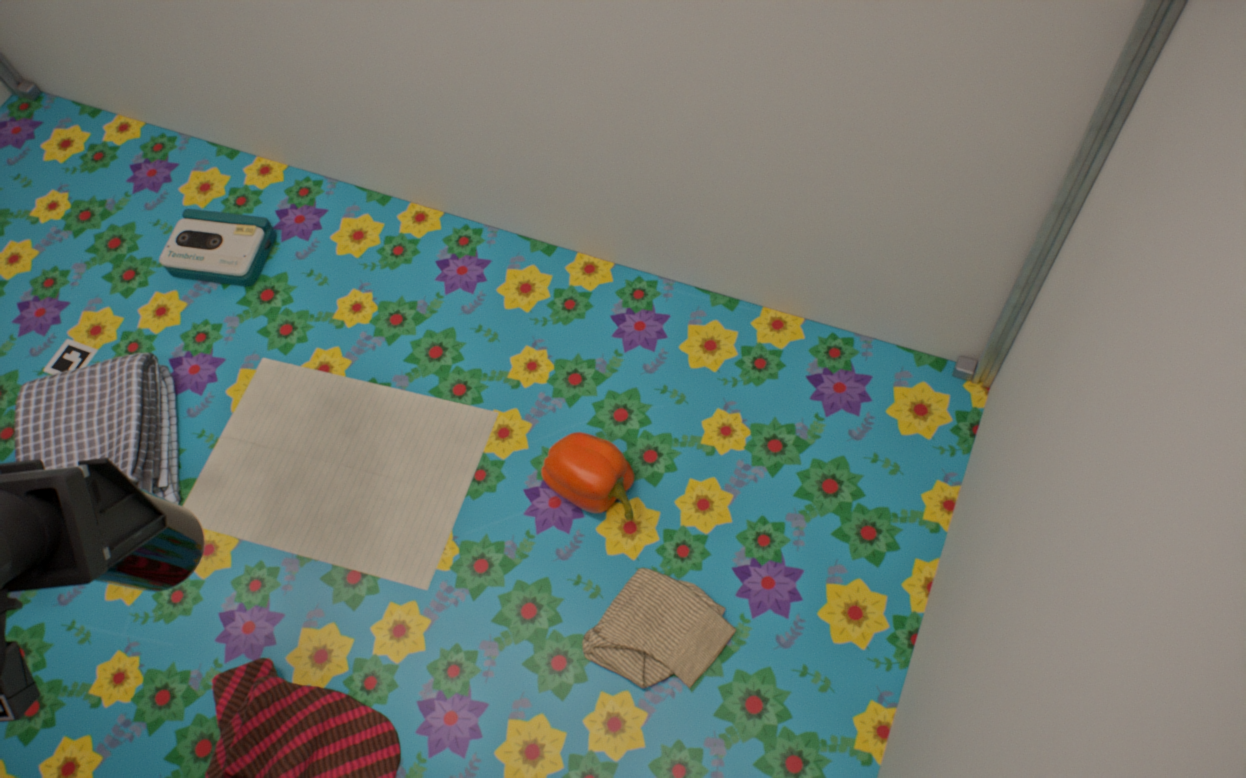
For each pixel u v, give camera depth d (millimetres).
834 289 1039
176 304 1207
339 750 926
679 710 920
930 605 903
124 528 677
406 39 977
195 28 1114
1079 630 354
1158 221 461
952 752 532
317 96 1130
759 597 963
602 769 903
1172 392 338
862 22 741
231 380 1147
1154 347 385
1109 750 279
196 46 1145
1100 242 620
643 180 1012
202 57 1159
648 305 1139
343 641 984
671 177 989
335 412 1112
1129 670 285
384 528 1038
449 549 1019
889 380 1062
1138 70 663
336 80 1087
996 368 1010
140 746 956
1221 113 411
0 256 1272
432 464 1068
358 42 1013
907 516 988
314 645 985
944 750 560
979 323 991
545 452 1061
